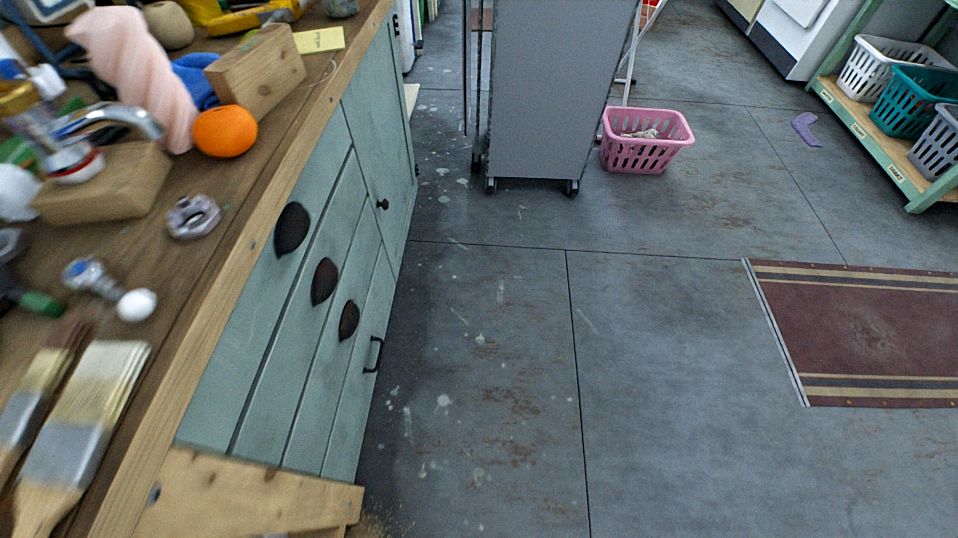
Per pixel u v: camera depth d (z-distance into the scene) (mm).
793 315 1271
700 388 1132
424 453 1037
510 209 1596
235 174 401
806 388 1116
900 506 909
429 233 1521
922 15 1795
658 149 1582
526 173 1564
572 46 1121
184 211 356
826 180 1703
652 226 1532
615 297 1332
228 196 380
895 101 1676
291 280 542
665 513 938
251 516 460
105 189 339
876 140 1737
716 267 1405
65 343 267
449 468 1013
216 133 381
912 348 1181
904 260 1413
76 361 273
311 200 589
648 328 1258
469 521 938
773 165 1766
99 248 341
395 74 1056
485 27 2699
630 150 1658
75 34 310
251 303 447
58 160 321
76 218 352
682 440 1044
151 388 261
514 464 1017
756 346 1210
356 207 800
